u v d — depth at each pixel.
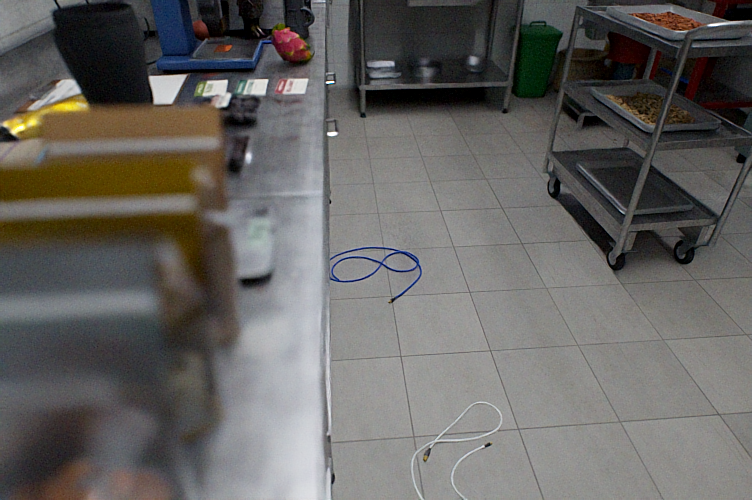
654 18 1.894
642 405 1.519
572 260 2.114
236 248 0.636
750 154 1.767
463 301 1.903
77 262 0.266
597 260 2.115
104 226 0.364
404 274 2.036
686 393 1.555
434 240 2.234
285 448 0.428
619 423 1.467
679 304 1.890
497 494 1.294
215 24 1.267
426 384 1.582
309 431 0.441
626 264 2.092
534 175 2.746
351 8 3.611
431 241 2.228
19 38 1.178
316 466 0.415
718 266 2.082
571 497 1.288
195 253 0.372
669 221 1.917
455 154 2.964
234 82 1.244
